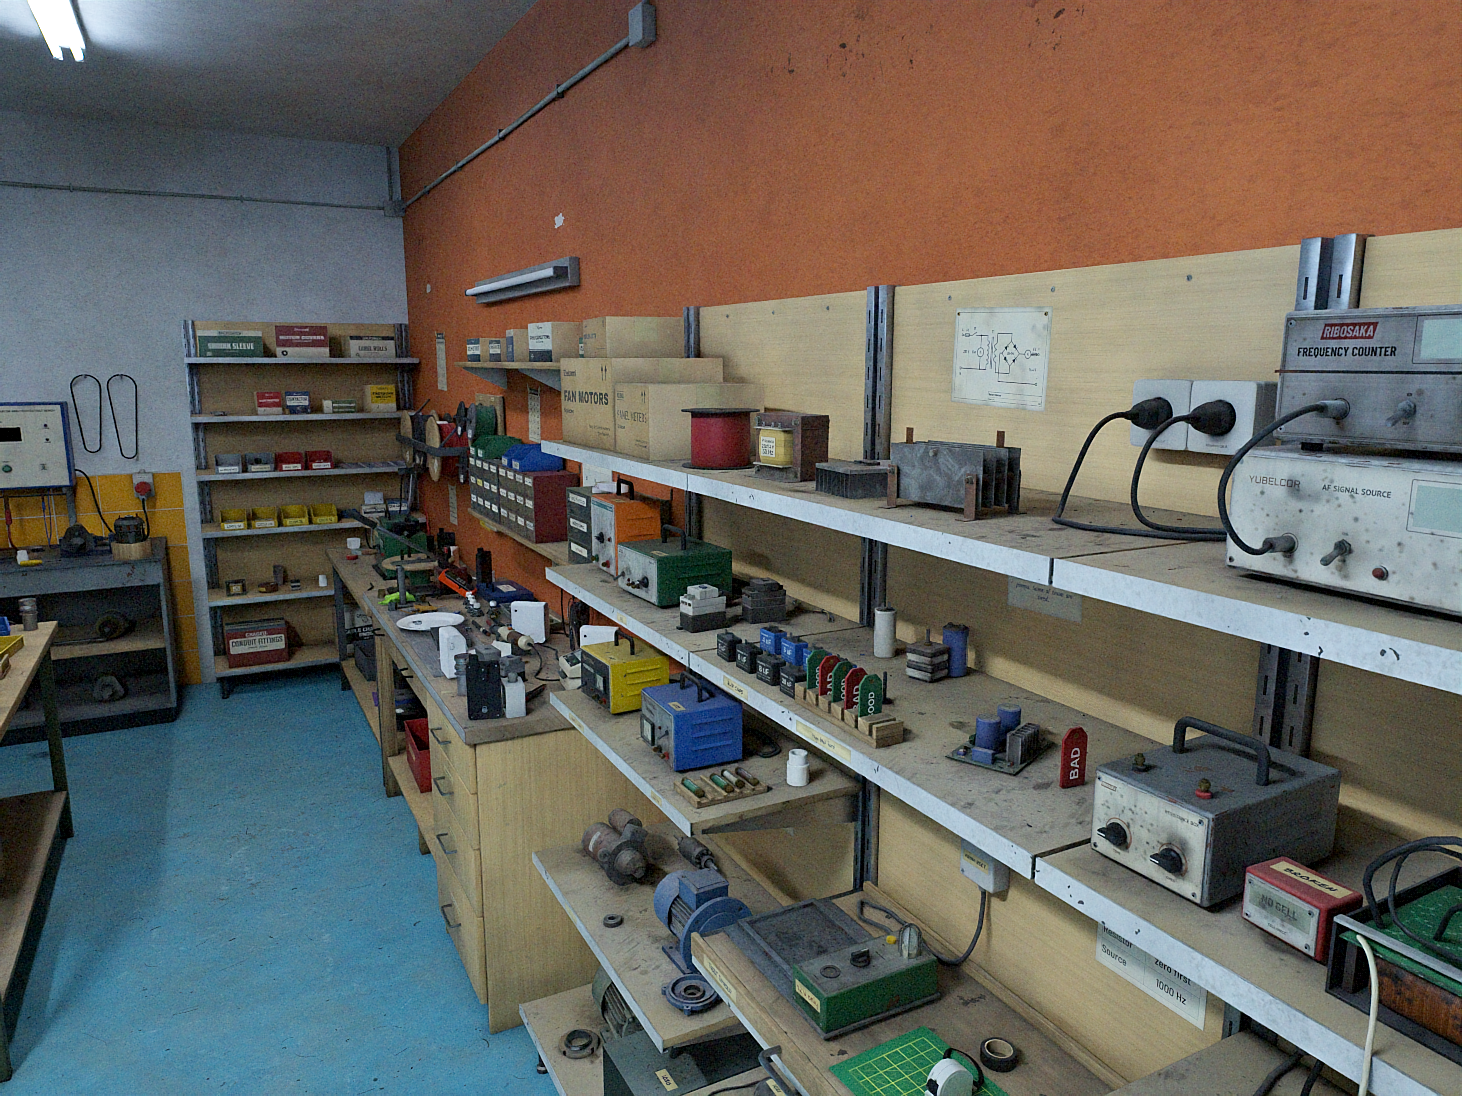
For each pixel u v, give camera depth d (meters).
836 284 1.959
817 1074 1.425
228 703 5.356
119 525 4.809
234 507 5.603
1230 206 1.209
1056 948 1.533
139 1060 2.623
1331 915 0.808
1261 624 0.762
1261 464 0.823
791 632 1.833
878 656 1.678
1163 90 1.277
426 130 5.032
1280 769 0.975
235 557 5.646
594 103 3.000
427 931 3.217
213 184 5.321
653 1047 2.063
